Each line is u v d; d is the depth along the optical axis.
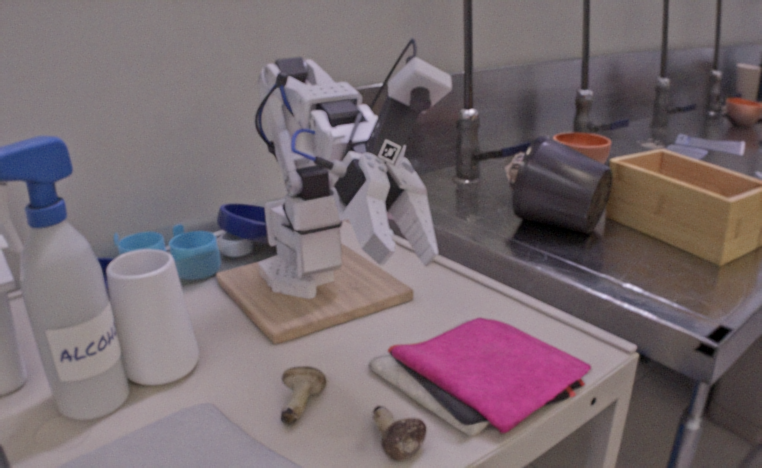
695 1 1.578
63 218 0.485
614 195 0.865
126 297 0.543
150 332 0.554
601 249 0.789
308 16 0.911
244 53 0.869
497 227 0.867
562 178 0.800
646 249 0.783
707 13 1.638
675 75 1.544
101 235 0.819
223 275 0.761
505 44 1.169
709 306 0.639
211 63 0.844
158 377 0.567
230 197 0.924
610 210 0.878
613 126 1.211
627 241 0.809
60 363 0.497
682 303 0.650
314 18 0.918
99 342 0.511
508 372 0.544
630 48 1.429
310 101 0.560
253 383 0.580
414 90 0.491
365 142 0.534
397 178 0.509
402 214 0.514
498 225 0.873
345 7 0.943
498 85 1.148
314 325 0.658
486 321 0.629
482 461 0.478
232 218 0.810
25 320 0.693
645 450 1.554
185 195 0.879
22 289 0.483
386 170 0.498
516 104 1.192
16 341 0.555
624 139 1.302
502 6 1.137
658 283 0.696
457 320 0.673
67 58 0.723
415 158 1.078
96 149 0.782
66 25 0.709
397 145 0.517
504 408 0.503
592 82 1.322
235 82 0.874
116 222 0.828
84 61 0.738
